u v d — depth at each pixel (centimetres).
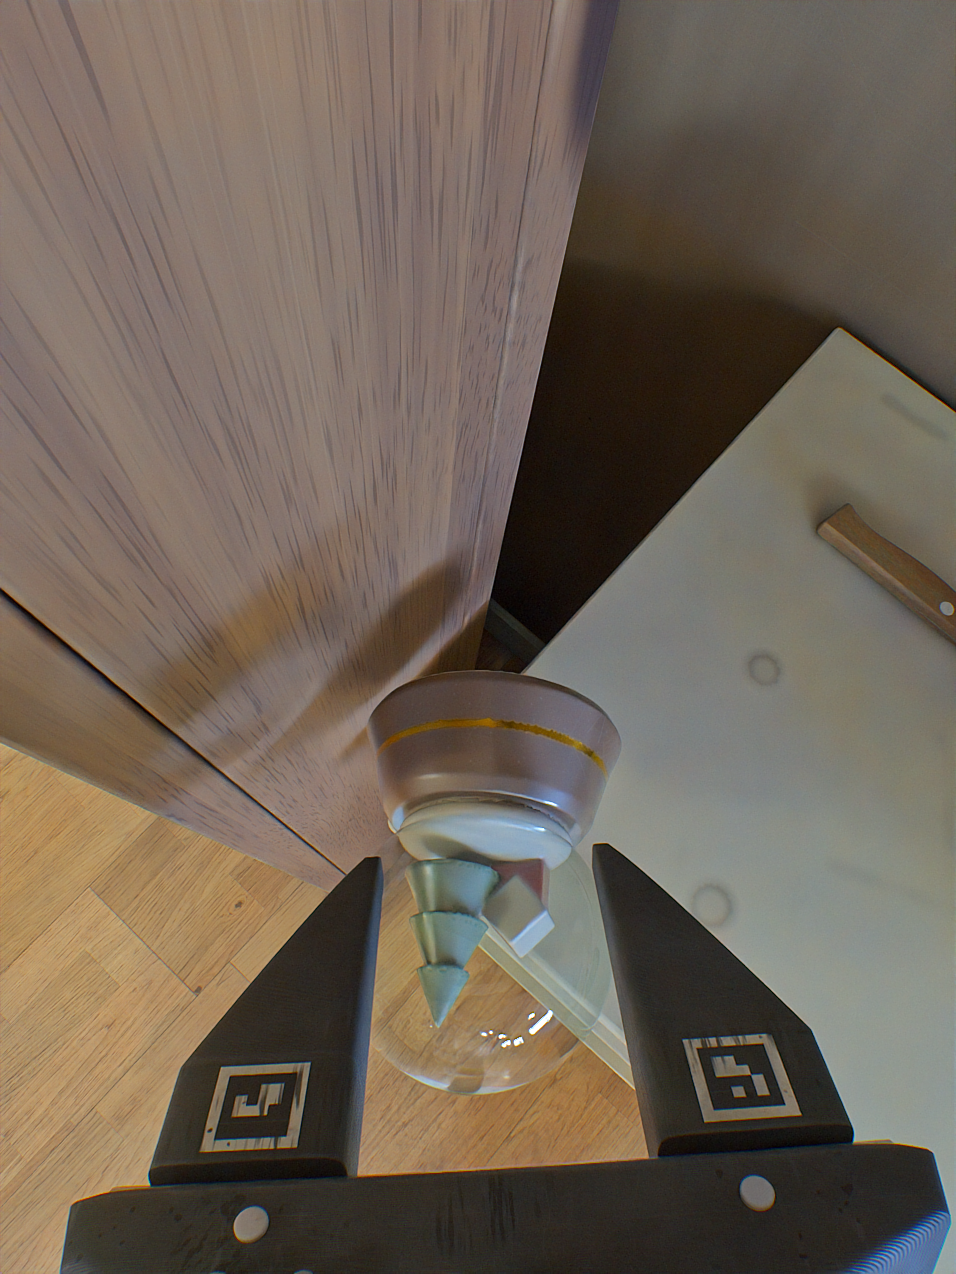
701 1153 16.0
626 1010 19.0
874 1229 13.7
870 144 37.4
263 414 13.9
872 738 37.4
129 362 10.7
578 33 13.5
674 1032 17.7
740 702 37.4
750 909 34.7
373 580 24.1
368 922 21.4
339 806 44.8
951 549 40.6
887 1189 14.3
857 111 36.7
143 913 107.5
